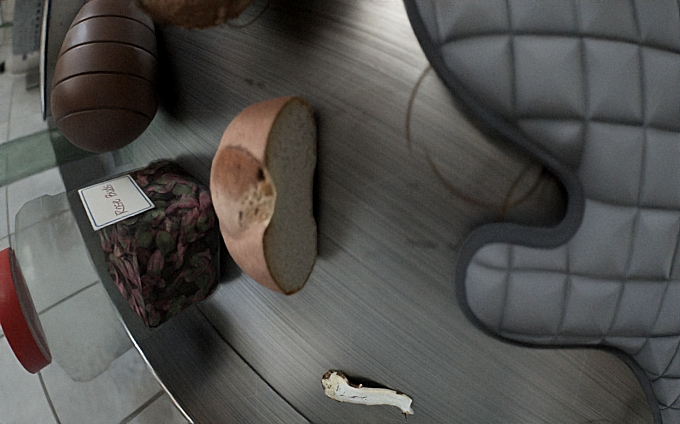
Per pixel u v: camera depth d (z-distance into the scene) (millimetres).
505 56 67
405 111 114
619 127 53
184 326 242
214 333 252
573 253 75
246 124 117
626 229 58
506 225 92
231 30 148
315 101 134
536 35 60
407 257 132
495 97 76
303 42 128
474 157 105
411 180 121
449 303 127
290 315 187
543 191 93
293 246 135
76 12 219
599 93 55
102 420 145
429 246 125
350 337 165
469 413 136
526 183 96
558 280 76
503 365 119
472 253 98
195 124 187
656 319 53
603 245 65
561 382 103
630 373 79
